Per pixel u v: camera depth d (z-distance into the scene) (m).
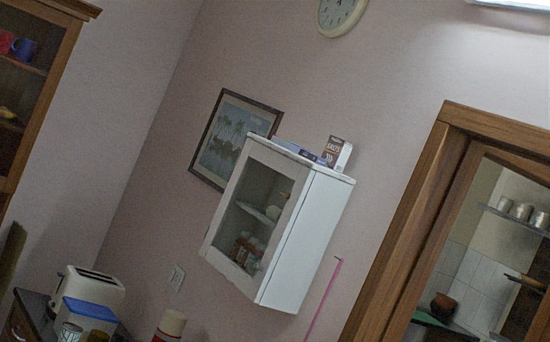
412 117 2.429
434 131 2.316
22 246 3.599
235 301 2.899
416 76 2.472
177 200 3.510
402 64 2.545
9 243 3.688
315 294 2.543
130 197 3.926
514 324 6.587
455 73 2.333
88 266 4.032
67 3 3.207
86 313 3.036
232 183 2.827
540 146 1.983
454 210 2.366
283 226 2.495
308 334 2.498
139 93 3.923
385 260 2.316
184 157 3.584
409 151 2.393
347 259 2.470
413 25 2.560
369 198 2.476
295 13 3.187
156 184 3.732
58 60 3.273
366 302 2.326
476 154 2.349
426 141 2.331
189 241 3.311
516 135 2.058
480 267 7.079
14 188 3.325
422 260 2.343
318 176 2.486
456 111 2.267
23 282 3.898
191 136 3.592
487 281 6.965
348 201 2.554
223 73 3.530
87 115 3.834
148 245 3.605
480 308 6.934
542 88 2.047
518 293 6.654
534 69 2.088
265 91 3.188
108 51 3.800
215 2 3.832
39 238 3.879
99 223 4.001
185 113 3.716
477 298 6.996
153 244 3.568
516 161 2.754
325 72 2.886
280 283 2.525
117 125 3.914
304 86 2.969
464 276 7.198
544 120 2.010
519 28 2.177
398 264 2.321
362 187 2.519
